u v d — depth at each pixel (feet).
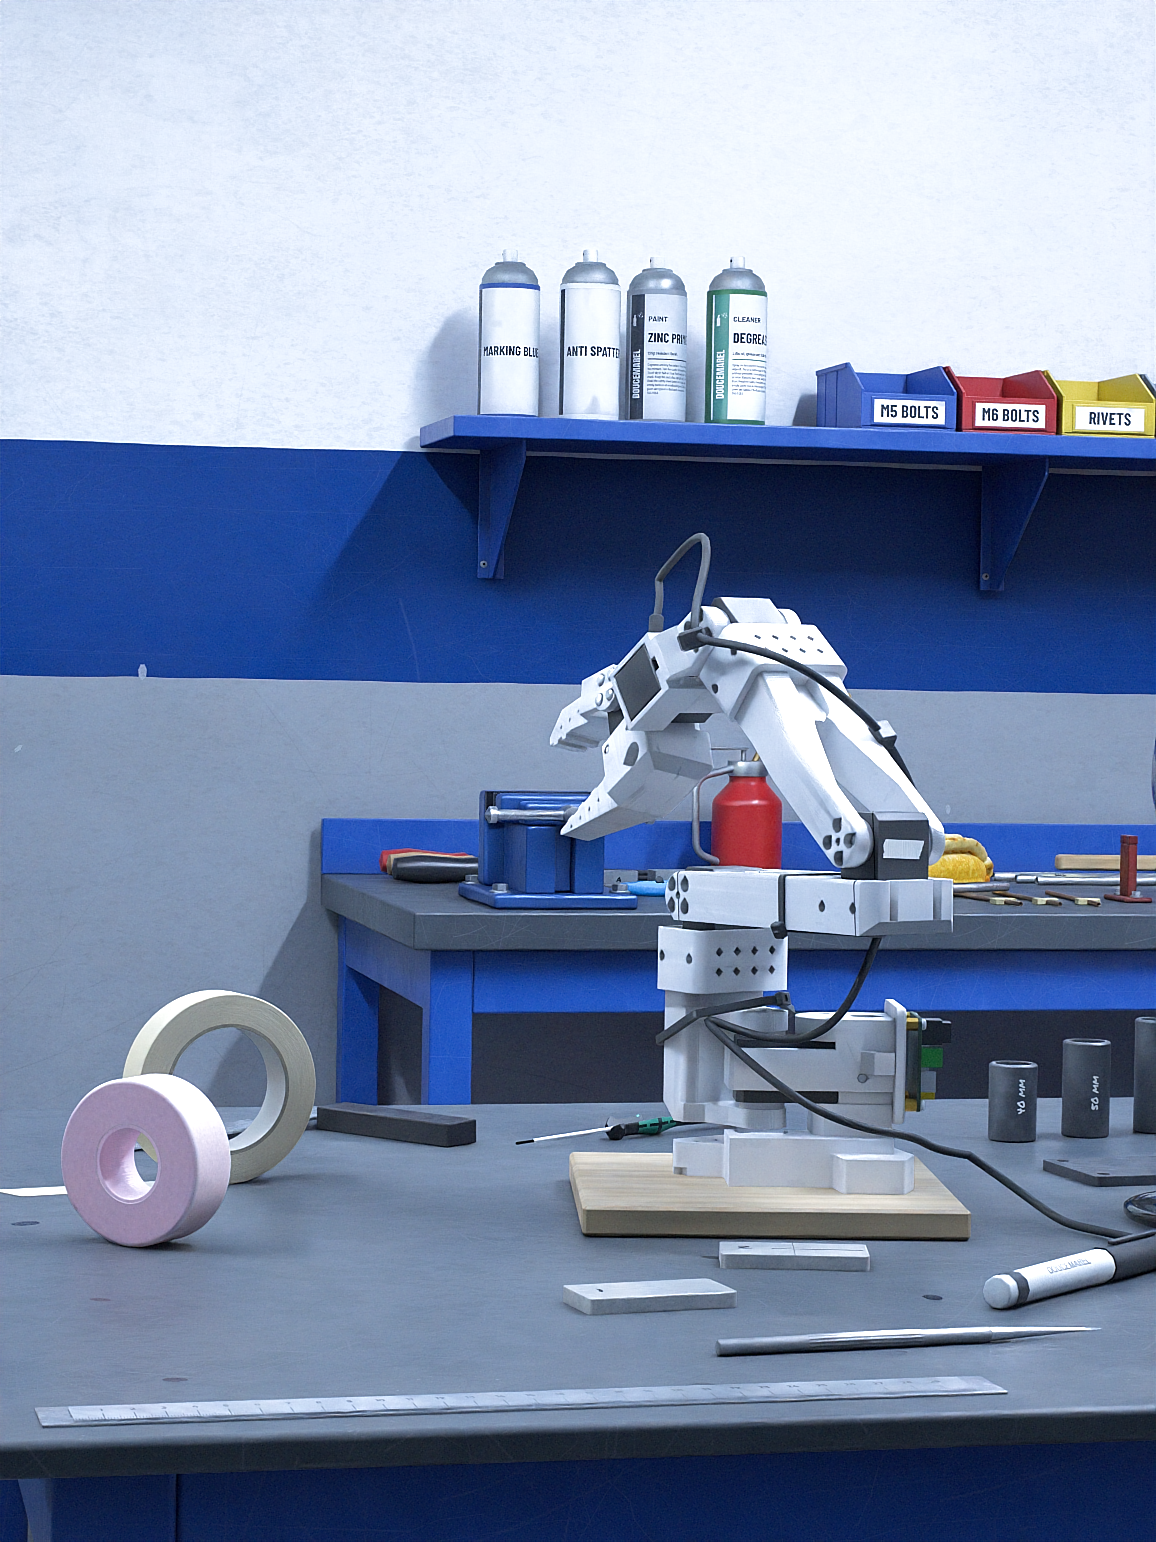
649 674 5.089
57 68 11.819
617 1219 4.769
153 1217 4.596
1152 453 12.010
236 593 12.011
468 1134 5.679
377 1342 3.996
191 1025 5.158
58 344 11.849
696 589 5.031
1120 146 12.684
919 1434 3.660
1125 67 12.679
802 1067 4.991
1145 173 12.709
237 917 12.047
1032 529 12.654
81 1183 4.652
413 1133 5.690
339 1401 3.647
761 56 12.371
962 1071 12.659
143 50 11.882
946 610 12.590
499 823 10.791
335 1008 12.134
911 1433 3.658
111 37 11.857
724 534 12.395
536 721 12.263
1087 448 11.956
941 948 10.583
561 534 12.262
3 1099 11.887
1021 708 12.666
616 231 12.272
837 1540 3.788
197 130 11.932
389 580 12.130
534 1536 3.712
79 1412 3.571
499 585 12.218
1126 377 12.311
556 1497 3.716
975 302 12.578
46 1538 3.656
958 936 10.593
